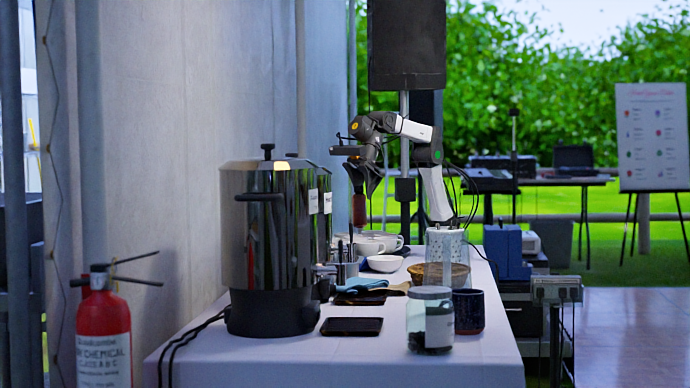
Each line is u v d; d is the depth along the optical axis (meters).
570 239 8.072
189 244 2.918
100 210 1.961
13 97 1.944
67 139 1.957
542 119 21.715
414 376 1.980
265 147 2.262
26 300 1.982
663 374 4.736
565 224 8.053
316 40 5.994
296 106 5.109
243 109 3.740
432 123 7.331
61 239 1.924
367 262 3.158
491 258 4.743
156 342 2.574
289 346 2.130
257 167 2.175
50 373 1.866
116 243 2.248
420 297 2.017
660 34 21.555
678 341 5.420
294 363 2.002
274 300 2.211
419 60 3.964
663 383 4.577
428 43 3.963
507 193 6.184
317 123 6.027
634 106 8.245
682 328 5.749
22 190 1.966
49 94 1.877
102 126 1.958
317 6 6.067
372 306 2.572
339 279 2.274
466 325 2.203
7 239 1.967
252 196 2.134
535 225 8.078
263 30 4.184
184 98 2.872
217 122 3.274
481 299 2.213
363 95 21.167
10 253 1.965
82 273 2.039
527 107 22.064
